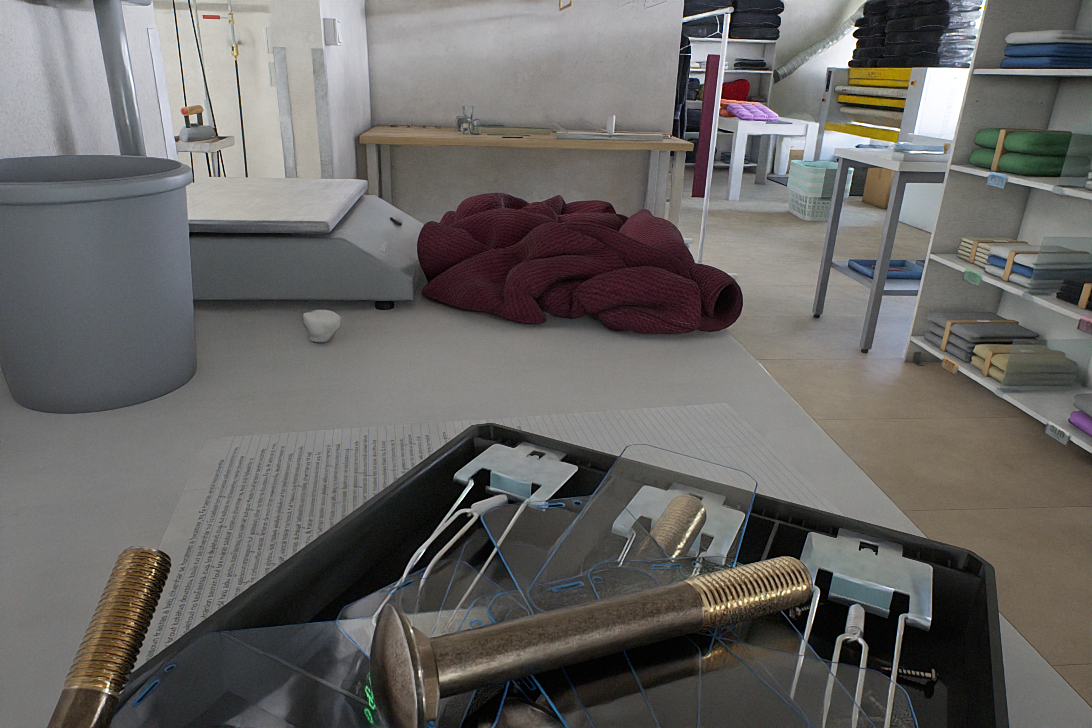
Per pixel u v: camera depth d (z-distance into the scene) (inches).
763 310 154.81
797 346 134.80
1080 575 74.30
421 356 28.25
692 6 333.36
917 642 14.50
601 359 28.52
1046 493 88.99
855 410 109.58
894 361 129.11
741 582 10.34
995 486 90.17
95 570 15.98
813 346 135.05
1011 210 120.28
